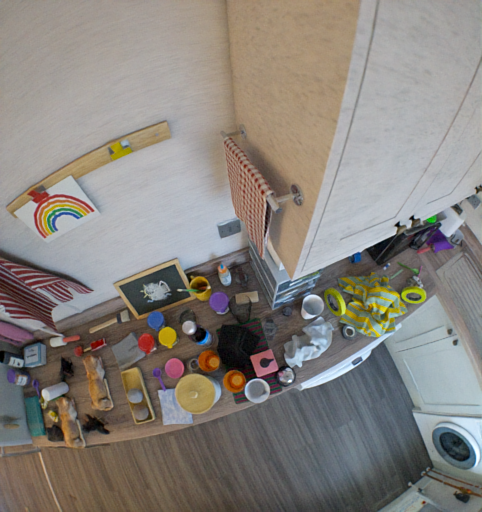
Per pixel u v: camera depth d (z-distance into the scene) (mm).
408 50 110
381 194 344
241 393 743
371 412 1345
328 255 476
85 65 213
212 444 1300
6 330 575
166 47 256
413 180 346
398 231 489
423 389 1145
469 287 893
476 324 782
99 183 435
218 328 876
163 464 1192
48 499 736
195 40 264
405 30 90
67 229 468
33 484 778
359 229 436
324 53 139
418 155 278
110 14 156
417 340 1158
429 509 497
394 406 1338
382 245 890
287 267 513
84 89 249
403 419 1265
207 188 608
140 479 1096
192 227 721
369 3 72
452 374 868
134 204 539
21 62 129
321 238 386
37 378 718
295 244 416
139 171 466
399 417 1281
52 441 549
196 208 656
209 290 893
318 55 147
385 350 1588
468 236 1013
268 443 1298
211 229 770
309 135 233
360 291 900
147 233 652
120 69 254
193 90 356
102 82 258
